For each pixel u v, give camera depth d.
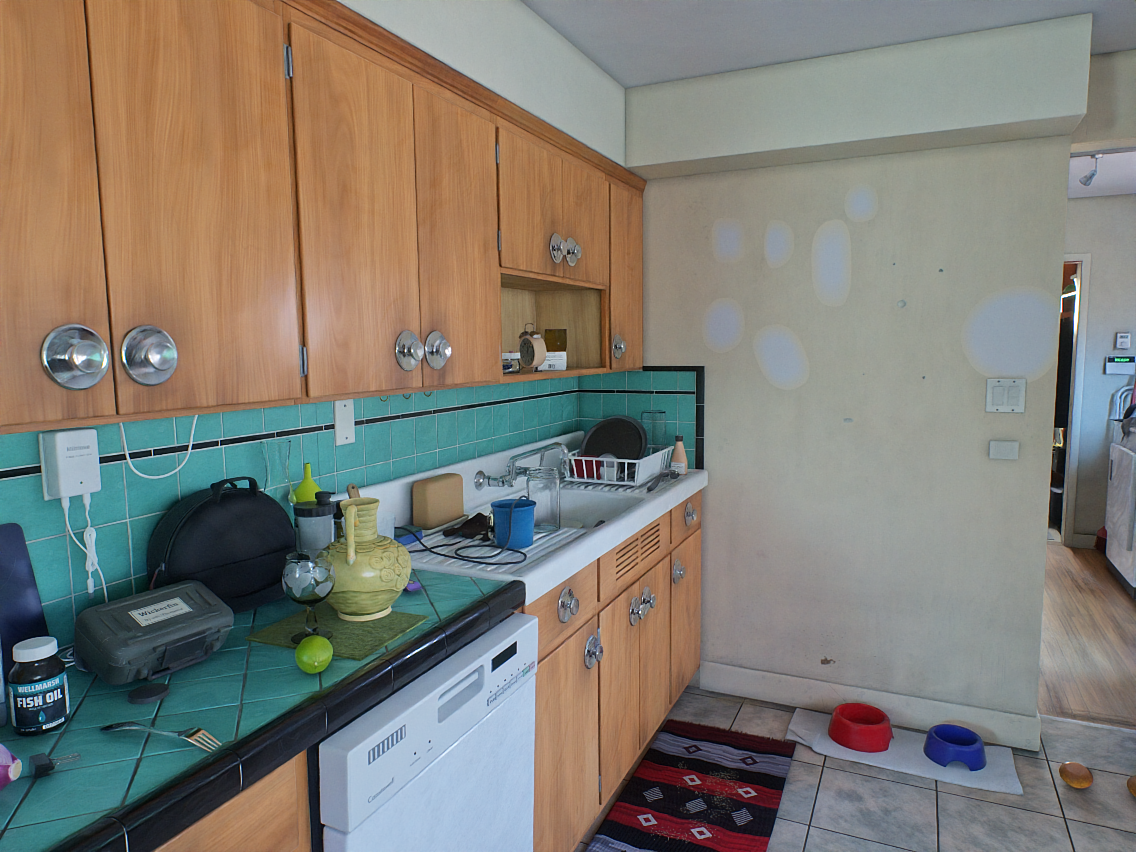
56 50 0.977
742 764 2.562
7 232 0.932
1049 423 2.525
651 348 3.084
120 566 1.397
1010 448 2.561
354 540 1.416
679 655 2.818
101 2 1.027
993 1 2.086
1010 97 2.265
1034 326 2.513
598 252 2.616
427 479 2.122
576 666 1.950
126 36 1.061
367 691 1.171
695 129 2.669
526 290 2.785
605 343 2.739
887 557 2.785
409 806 1.230
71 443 1.261
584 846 2.160
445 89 1.778
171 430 1.482
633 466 2.845
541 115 2.177
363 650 1.276
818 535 2.881
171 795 0.870
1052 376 2.507
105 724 1.043
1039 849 2.126
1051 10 2.147
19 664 1.007
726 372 2.964
